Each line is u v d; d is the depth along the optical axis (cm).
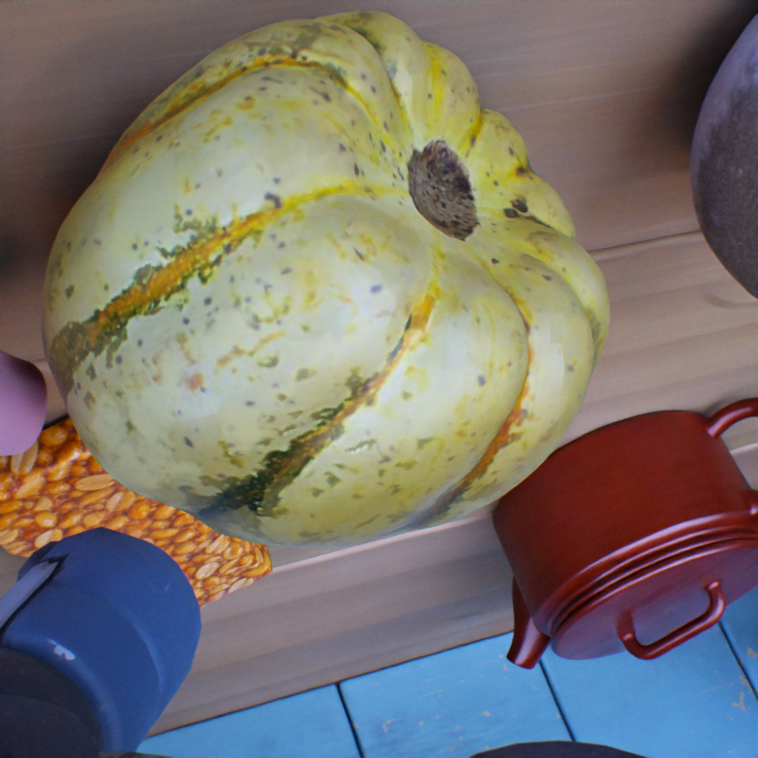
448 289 19.3
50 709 7.8
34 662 10.4
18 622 10.8
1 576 38.3
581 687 59.3
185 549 37.6
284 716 56.5
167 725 55.0
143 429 20.0
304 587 47.3
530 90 27.9
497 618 58.3
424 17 24.9
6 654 10.4
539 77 27.6
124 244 19.5
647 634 47.1
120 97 24.0
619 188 32.3
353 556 46.4
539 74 27.5
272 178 18.6
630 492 42.8
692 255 36.4
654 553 42.2
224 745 55.4
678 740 58.6
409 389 19.0
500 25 25.8
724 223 27.2
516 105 28.1
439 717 57.5
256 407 18.9
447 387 19.0
